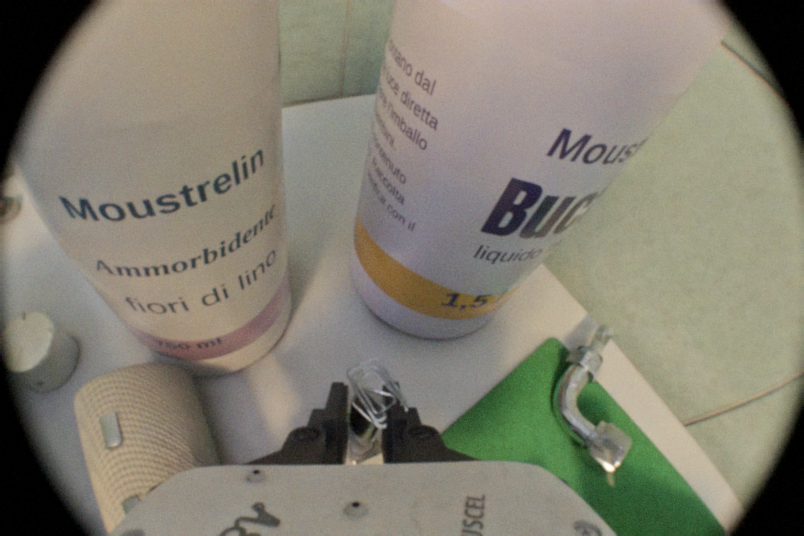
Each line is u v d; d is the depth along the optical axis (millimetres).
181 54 58
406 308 180
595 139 95
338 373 184
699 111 163
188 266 98
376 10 330
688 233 189
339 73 371
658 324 223
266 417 164
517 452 178
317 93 375
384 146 129
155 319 114
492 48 82
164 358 148
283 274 150
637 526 167
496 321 224
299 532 57
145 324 118
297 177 256
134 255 87
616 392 214
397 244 150
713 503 183
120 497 98
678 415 230
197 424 128
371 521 61
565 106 87
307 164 266
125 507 96
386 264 165
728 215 169
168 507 63
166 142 67
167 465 109
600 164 104
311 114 303
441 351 204
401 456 115
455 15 83
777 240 152
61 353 141
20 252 175
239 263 112
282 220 128
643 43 73
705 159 169
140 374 122
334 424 120
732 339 186
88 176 65
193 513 61
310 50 332
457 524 61
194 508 63
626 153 105
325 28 322
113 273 92
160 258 90
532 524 62
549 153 99
